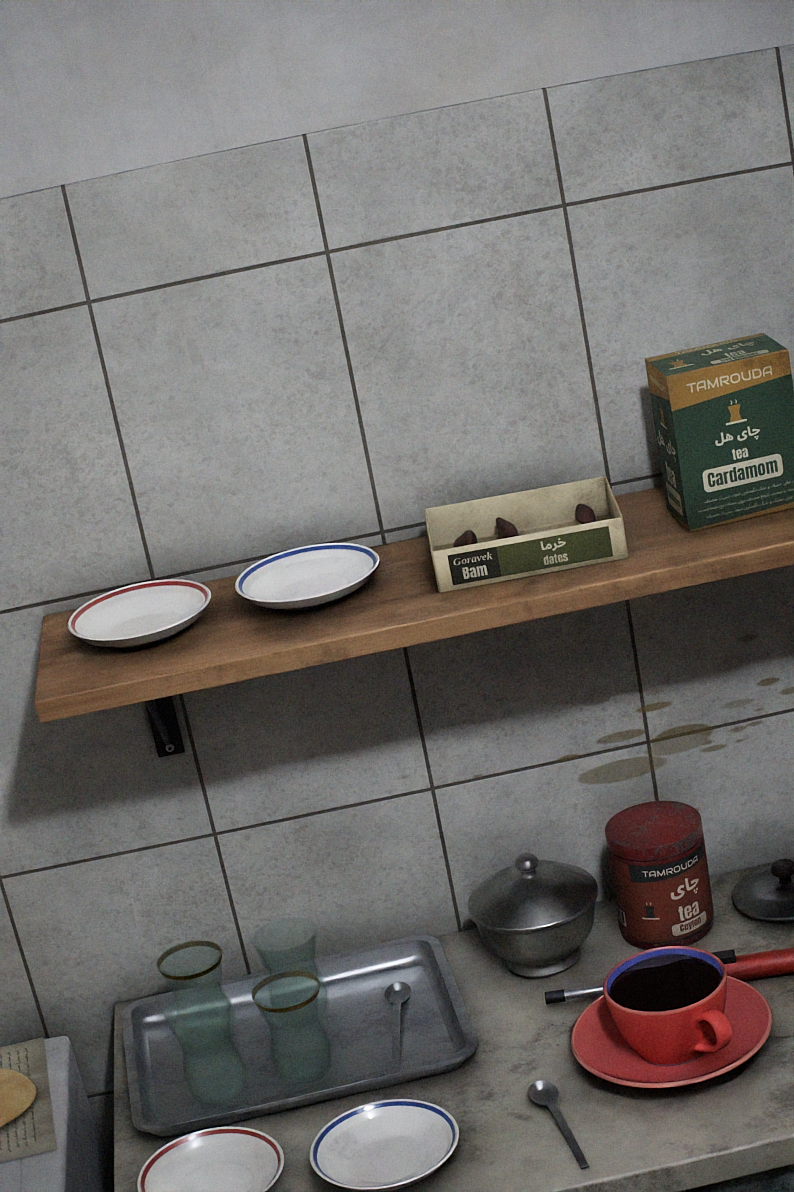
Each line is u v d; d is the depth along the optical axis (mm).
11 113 1752
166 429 1853
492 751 1990
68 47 1738
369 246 1815
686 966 1800
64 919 2006
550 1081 1795
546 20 1771
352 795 1991
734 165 1822
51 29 1732
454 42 1770
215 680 1732
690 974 1787
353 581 1814
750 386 1766
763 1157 1666
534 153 1801
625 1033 1762
